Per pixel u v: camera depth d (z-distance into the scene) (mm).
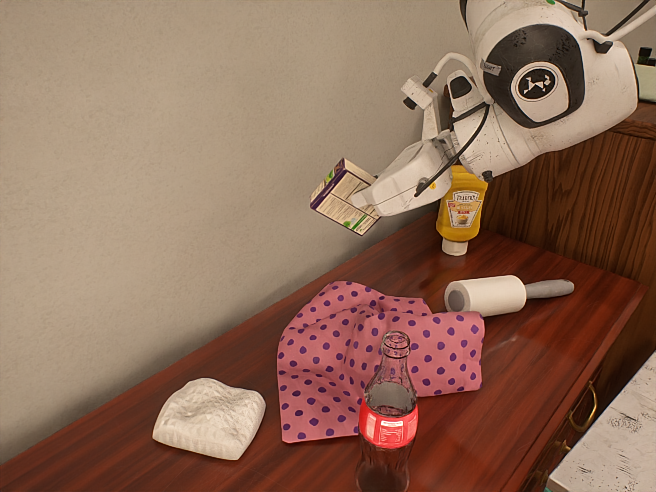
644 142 847
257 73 700
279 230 836
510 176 1009
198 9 606
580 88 521
